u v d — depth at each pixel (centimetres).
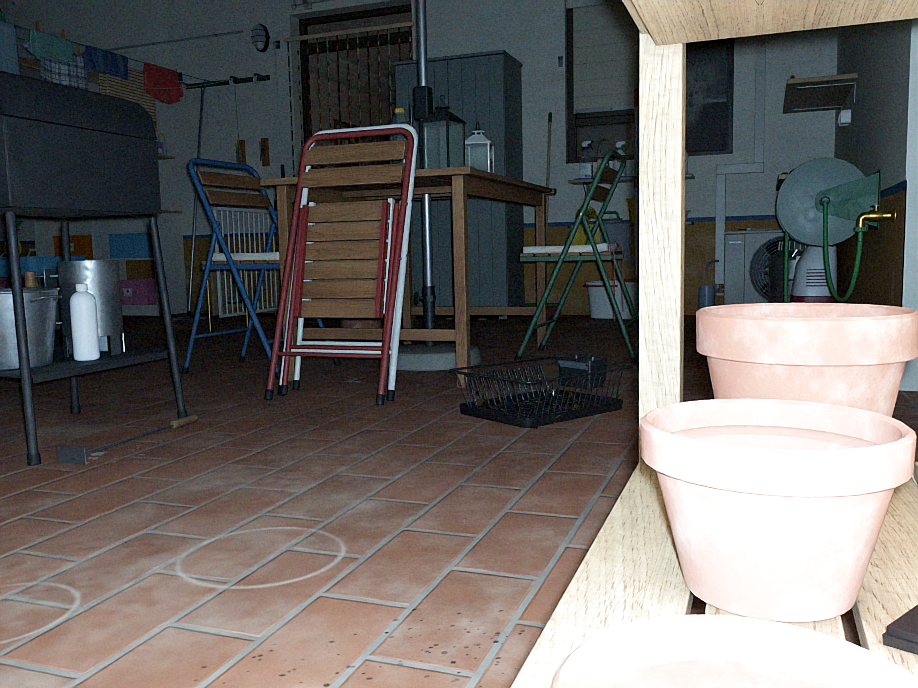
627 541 69.2
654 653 47.6
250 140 655.6
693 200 543.2
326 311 269.8
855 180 308.0
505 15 572.9
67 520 148.0
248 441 207.6
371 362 351.6
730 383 77.1
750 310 88.4
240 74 652.0
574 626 53.9
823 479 49.3
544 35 565.0
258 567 123.6
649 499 80.6
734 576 54.0
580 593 59.0
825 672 45.2
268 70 642.8
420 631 101.5
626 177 535.0
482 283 553.6
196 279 689.0
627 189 557.3
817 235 316.4
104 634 102.7
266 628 103.3
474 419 228.1
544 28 564.5
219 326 550.0
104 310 223.0
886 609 55.3
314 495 159.8
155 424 231.5
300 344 278.3
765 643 47.4
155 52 677.6
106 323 223.7
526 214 583.8
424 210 336.0
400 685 89.0
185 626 104.4
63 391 293.4
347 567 122.8
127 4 681.8
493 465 178.9
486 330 479.7
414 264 569.3
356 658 95.2
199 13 658.7
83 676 92.5
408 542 132.7
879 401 73.0
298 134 646.1
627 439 200.1
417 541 133.1
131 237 667.6
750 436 65.4
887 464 50.2
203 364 358.0
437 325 519.4
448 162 281.0
